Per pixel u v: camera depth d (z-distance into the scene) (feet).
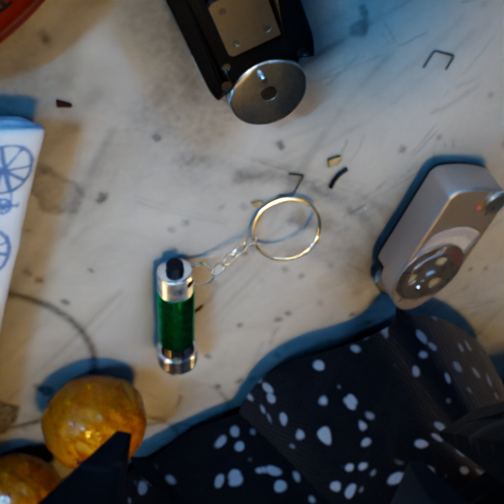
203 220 0.953
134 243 0.936
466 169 1.025
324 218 1.036
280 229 1.019
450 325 1.250
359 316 1.245
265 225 1.002
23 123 0.706
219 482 1.217
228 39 0.684
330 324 1.229
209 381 1.217
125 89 0.774
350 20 0.817
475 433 0.498
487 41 0.913
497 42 0.920
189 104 0.819
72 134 0.789
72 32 0.706
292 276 1.101
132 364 1.110
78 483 0.226
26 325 0.968
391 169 1.016
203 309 1.079
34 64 0.714
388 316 1.279
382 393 1.180
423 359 1.135
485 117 1.012
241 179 0.927
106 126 0.798
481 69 0.944
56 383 1.076
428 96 0.944
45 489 1.109
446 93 0.952
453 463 1.168
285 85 0.762
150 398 1.191
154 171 0.867
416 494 0.259
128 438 0.254
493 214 1.052
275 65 0.740
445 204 0.995
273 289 1.106
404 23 0.846
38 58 0.711
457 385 1.131
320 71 0.853
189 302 0.981
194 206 0.930
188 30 0.677
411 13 0.840
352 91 0.892
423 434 1.171
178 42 0.758
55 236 0.880
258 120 0.783
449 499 0.250
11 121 0.701
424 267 1.070
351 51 0.848
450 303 1.328
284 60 0.740
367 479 1.174
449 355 1.174
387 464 1.175
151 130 0.824
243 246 0.984
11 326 0.958
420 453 1.179
